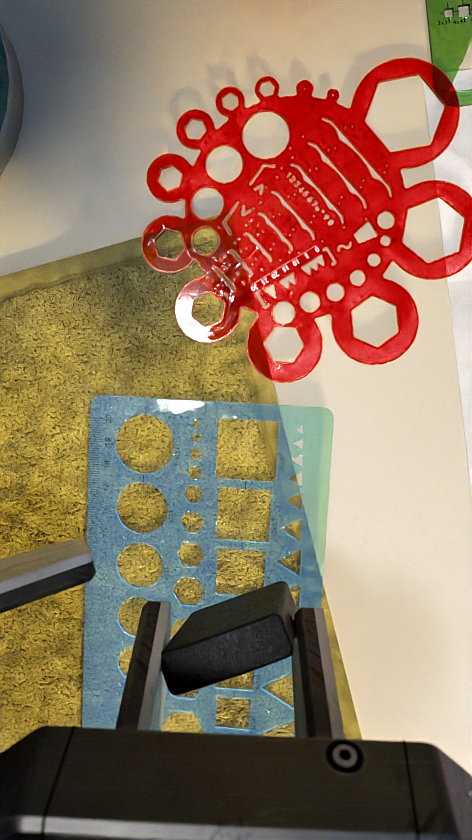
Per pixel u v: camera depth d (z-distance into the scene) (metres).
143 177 0.289
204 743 0.154
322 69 0.279
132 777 0.147
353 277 0.287
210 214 0.289
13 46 0.287
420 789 0.146
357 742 0.155
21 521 0.304
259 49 0.280
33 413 0.299
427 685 0.302
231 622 0.202
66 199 0.292
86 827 0.138
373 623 0.301
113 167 0.290
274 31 0.279
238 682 0.304
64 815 0.139
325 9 0.277
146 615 0.212
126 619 0.305
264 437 0.292
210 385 0.292
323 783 0.146
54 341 0.295
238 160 0.286
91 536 0.300
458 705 0.302
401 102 0.278
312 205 0.285
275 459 0.293
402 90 0.278
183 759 0.151
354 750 0.153
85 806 0.141
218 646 0.192
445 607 0.298
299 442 0.296
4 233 0.296
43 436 0.299
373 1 0.275
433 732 0.304
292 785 0.146
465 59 0.275
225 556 0.299
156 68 0.284
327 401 0.293
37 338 0.295
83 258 0.290
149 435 0.296
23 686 0.312
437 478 0.293
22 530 0.304
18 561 0.204
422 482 0.294
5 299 0.294
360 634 0.302
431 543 0.296
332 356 0.291
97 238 0.293
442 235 0.282
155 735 0.156
